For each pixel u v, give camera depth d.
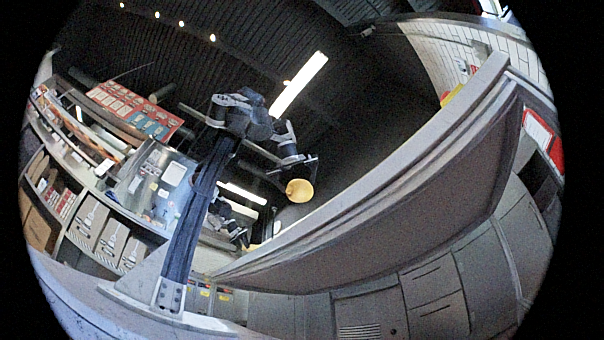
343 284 0.873
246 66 2.688
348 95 3.076
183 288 0.226
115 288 0.134
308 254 0.308
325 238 0.267
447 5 1.060
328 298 1.049
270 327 1.309
